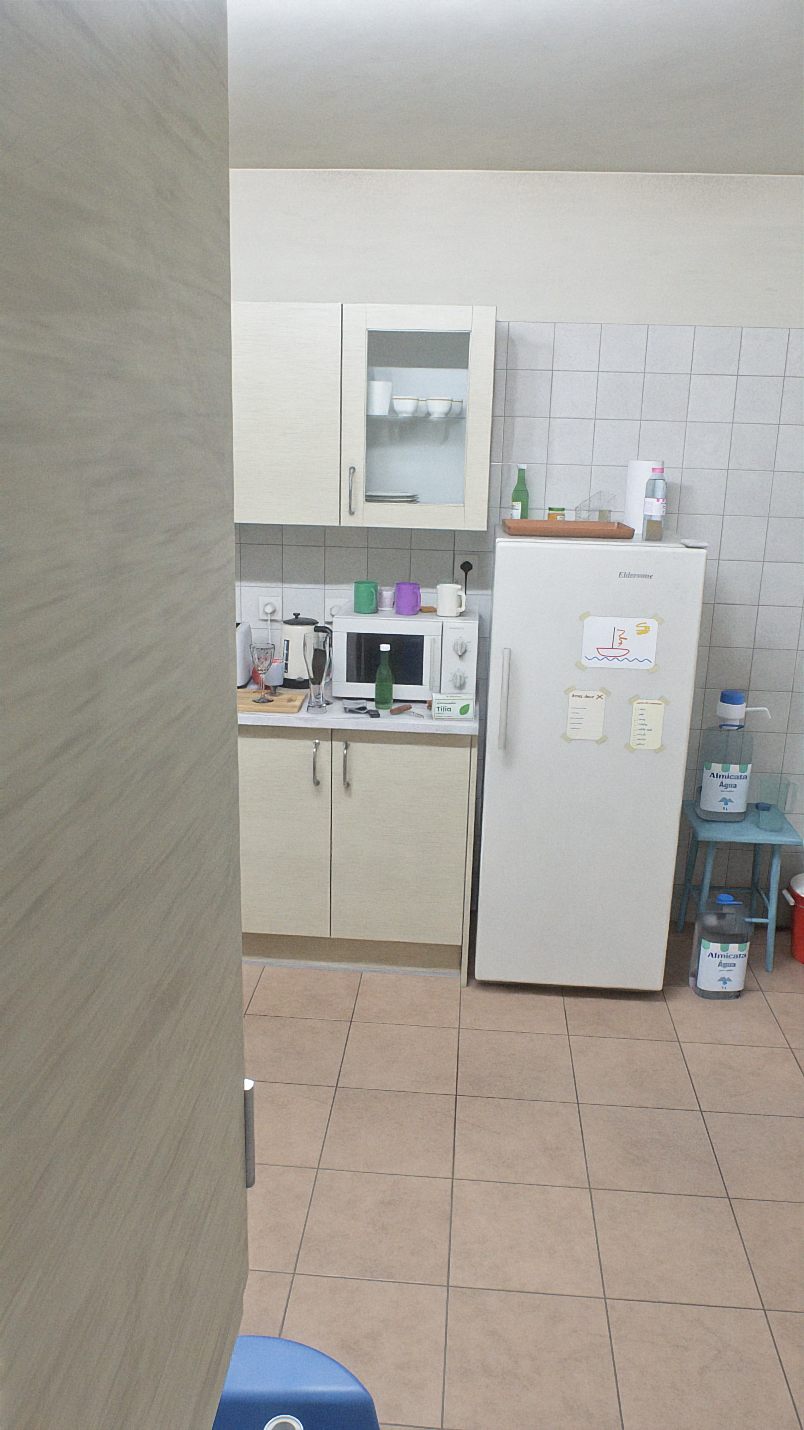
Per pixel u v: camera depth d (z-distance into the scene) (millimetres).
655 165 3093
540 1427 1842
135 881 244
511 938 3220
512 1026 3121
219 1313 355
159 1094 271
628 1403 1893
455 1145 2588
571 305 3298
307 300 3357
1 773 171
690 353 3308
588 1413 1871
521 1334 2038
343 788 3185
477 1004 3238
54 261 182
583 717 3014
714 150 2910
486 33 2108
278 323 3067
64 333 188
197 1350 325
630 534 3035
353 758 3157
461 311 3019
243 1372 1199
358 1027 3095
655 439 3387
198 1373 327
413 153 3039
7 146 162
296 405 3126
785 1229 2329
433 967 3396
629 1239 2292
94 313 202
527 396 3383
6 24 160
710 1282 2176
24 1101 186
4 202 162
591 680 2985
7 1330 182
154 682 252
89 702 210
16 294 168
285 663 3438
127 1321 251
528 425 3407
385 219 3273
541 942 3216
